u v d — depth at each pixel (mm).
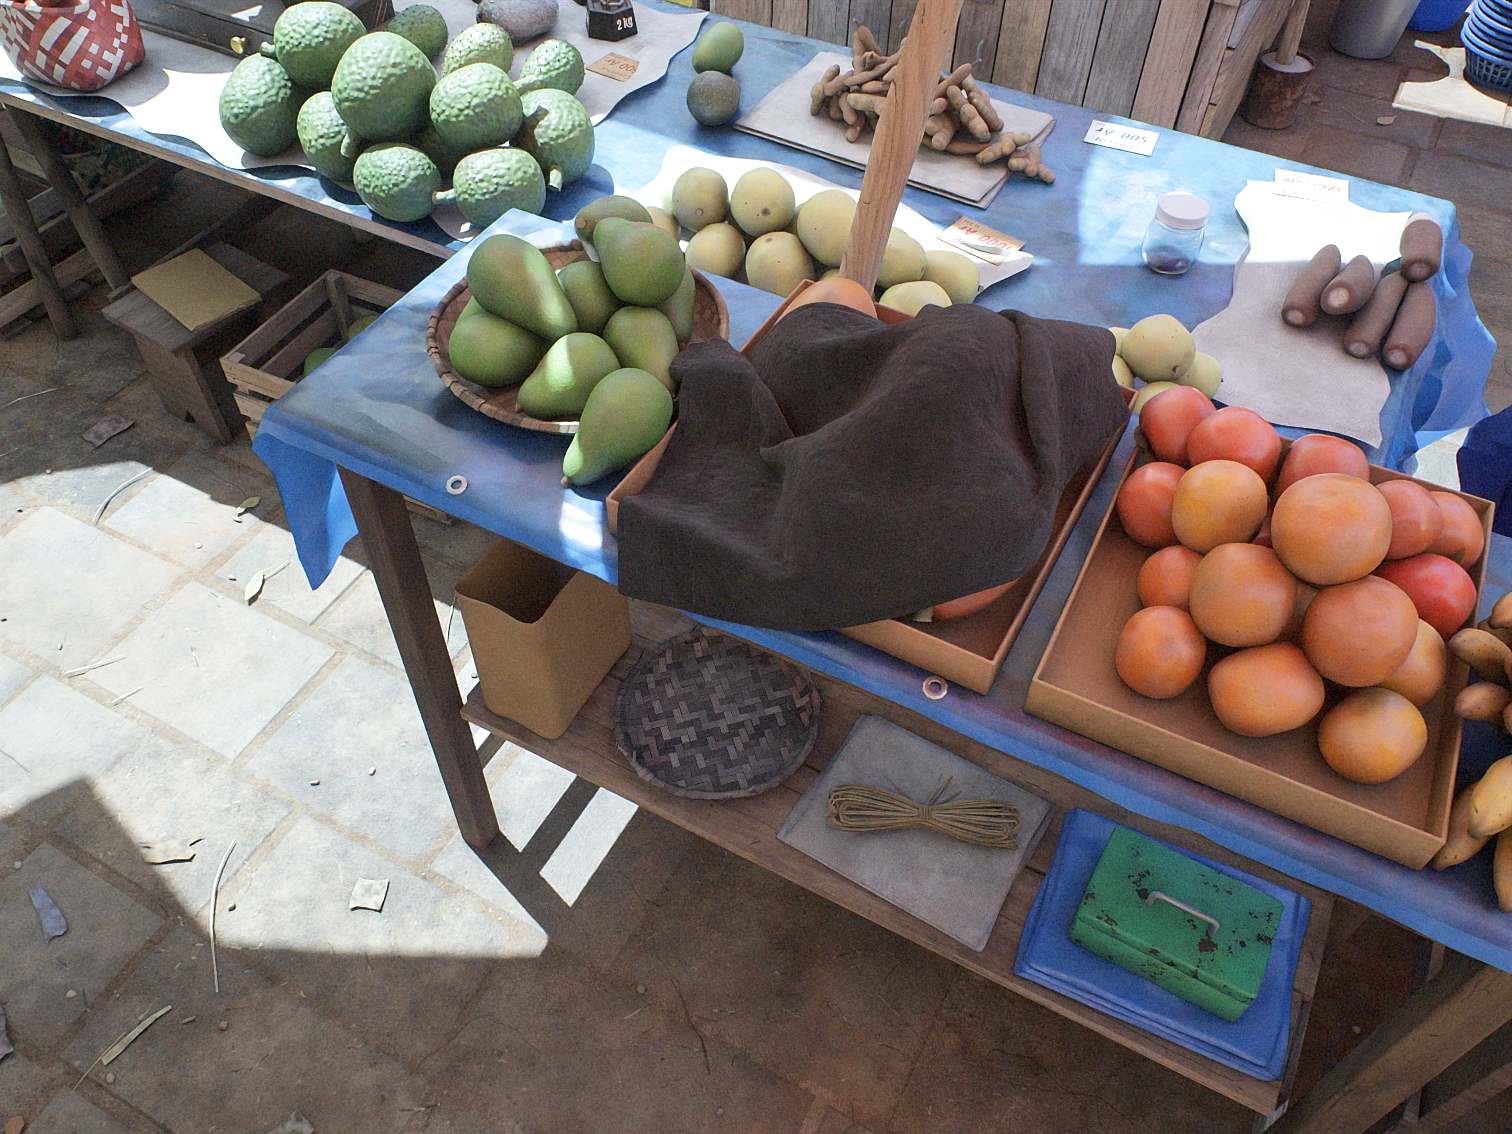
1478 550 1061
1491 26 3543
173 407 2582
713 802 1544
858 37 1956
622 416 1116
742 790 1520
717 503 1135
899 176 1271
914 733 1618
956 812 1502
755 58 2162
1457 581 1010
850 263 1371
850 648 1056
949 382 1030
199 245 2616
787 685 1663
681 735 1608
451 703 1656
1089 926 1357
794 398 1174
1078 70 2989
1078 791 1562
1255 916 1344
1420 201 1879
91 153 2970
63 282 2834
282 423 1248
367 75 1693
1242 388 1574
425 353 1315
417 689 1622
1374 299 1630
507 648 1485
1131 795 977
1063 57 2985
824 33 3252
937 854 1486
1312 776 969
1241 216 1824
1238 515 1001
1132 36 2874
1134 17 2843
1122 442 1236
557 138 1779
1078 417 1107
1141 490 1088
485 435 1230
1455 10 3834
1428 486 1140
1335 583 921
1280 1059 1327
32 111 2048
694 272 1358
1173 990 1354
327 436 1231
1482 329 2110
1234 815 953
